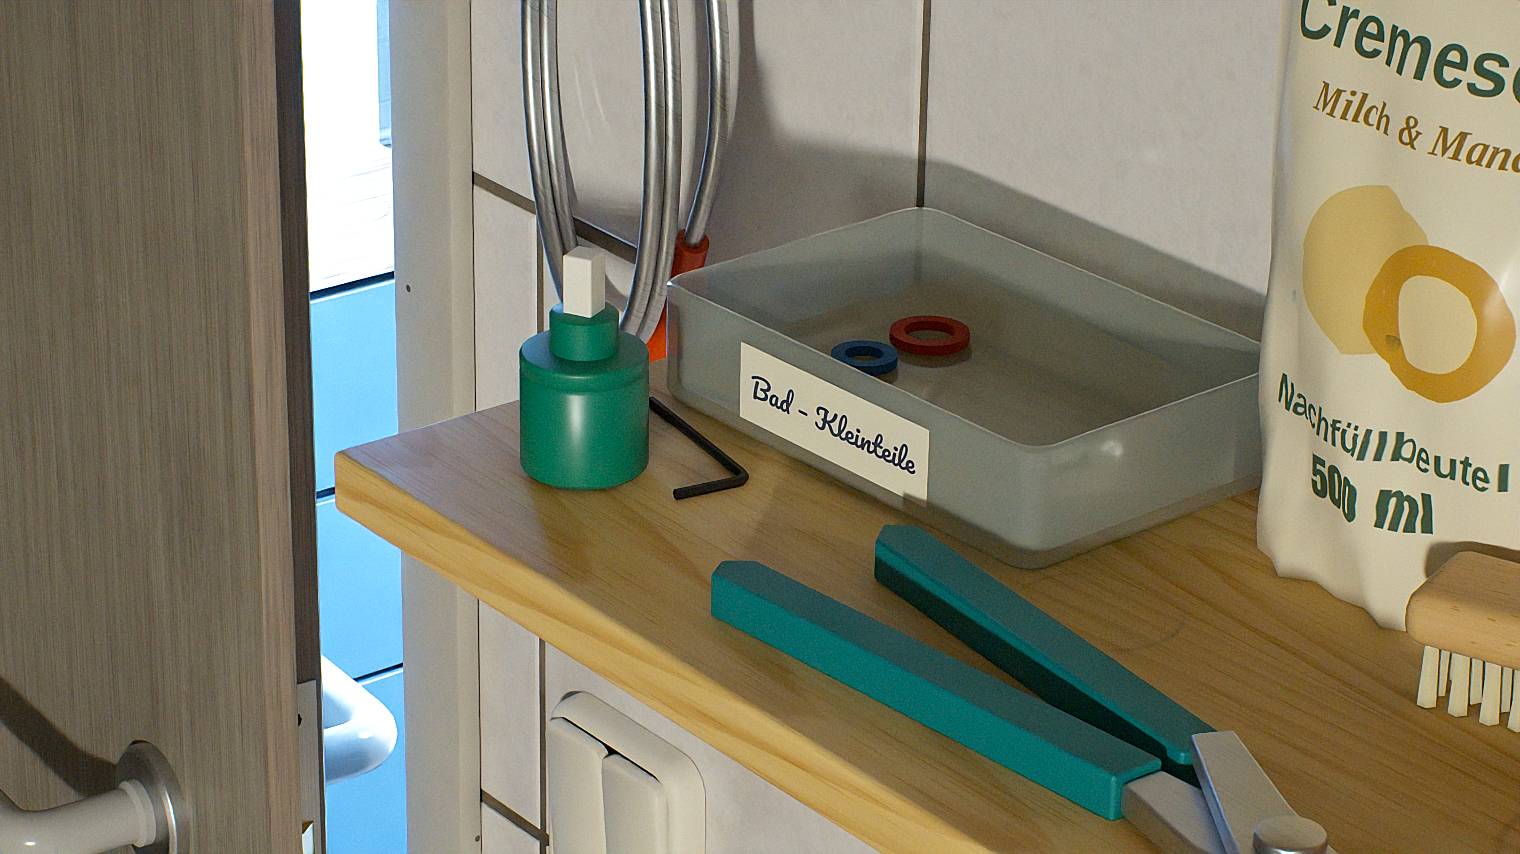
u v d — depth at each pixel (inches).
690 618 38.09
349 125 101.50
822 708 36.44
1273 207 38.87
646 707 54.91
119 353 58.28
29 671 64.29
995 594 37.63
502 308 55.40
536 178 52.58
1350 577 38.40
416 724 59.33
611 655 38.13
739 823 53.74
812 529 39.99
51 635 63.11
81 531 61.07
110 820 59.90
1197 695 36.81
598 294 40.37
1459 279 36.58
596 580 38.82
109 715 61.76
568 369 40.19
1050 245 45.59
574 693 56.34
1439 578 36.50
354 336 92.89
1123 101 43.99
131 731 61.13
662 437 42.04
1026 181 45.66
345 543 94.80
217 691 57.96
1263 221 42.65
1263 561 39.49
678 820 54.15
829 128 48.37
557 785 56.11
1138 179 44.10
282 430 55.10
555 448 40.48
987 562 39.36
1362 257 37.46
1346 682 37.10
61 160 58.53
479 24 54.10
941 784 35.15
